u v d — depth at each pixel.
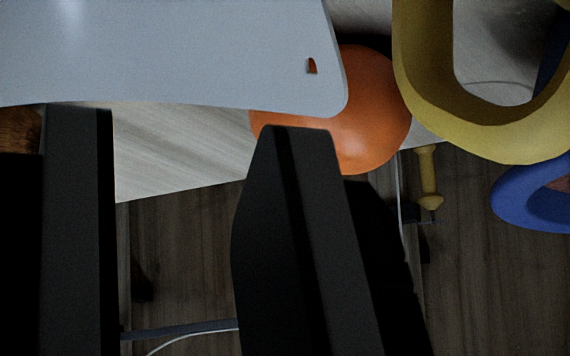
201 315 2.670
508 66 0.480
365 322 0.096
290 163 0.108
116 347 0.087
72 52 0.234
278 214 0.107
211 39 0.223
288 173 0.107
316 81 0.212
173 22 0.225
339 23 0.421
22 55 0.233
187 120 0.528
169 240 2.759
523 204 0.416
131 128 0.535
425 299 2.417
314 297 0.096
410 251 2.246
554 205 0.455
